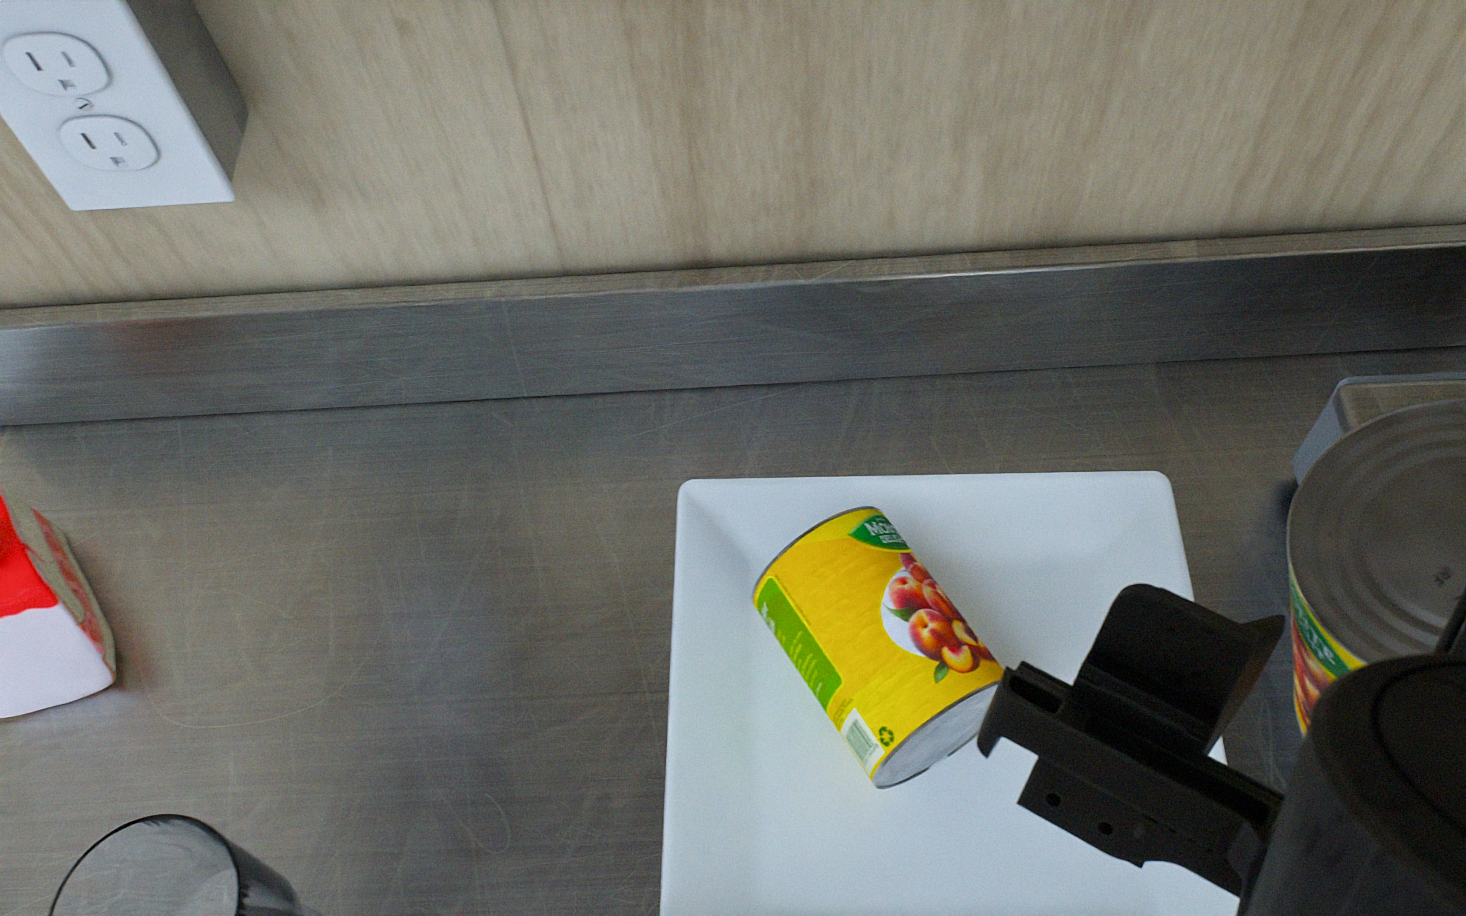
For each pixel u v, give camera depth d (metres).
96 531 0.667
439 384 0.683
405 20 0.497
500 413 0.693
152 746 0.601
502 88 0.528
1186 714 0.252
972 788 0.559
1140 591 0.258
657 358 0.668
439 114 0.540
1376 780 0.124
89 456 0.693
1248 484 0.643
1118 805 0.259
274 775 0.590
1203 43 0.518
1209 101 0.546
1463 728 0.134
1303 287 0.631
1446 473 0.285
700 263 0.629
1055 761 0.256
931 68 0.525
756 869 0.545
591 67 0.520
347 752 0.594
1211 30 0.512
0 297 0.637
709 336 0.652
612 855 0.561
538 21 0.499
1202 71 0.531
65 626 0.589
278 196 0.580
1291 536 0.292
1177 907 0.522
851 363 0.677
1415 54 0.526
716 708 0.577
